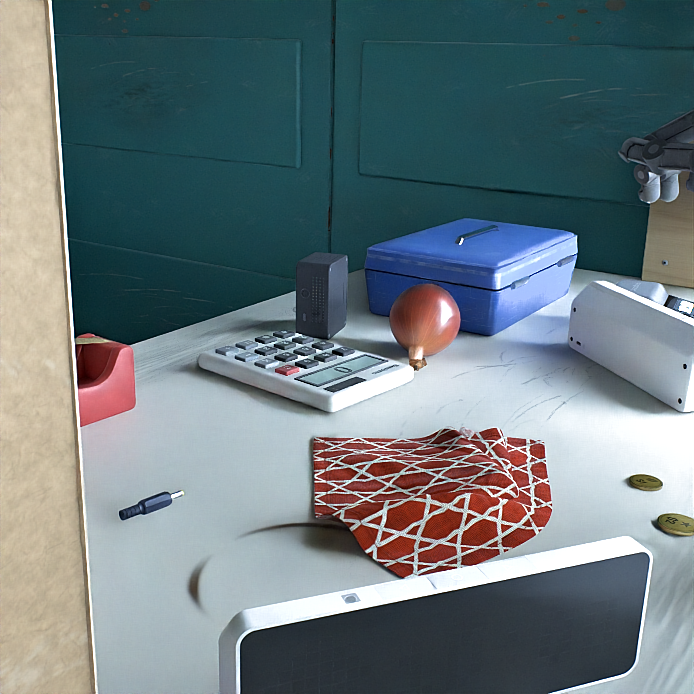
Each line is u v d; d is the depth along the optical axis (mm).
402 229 1855
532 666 424
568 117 1606
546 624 420
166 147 2123
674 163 689
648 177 748
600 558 420
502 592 404
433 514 567
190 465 666
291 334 911
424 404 795
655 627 491
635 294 895
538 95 1625
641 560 430
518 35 1632
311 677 380
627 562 427
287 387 787
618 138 1568
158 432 722
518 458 689
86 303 2404
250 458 680
